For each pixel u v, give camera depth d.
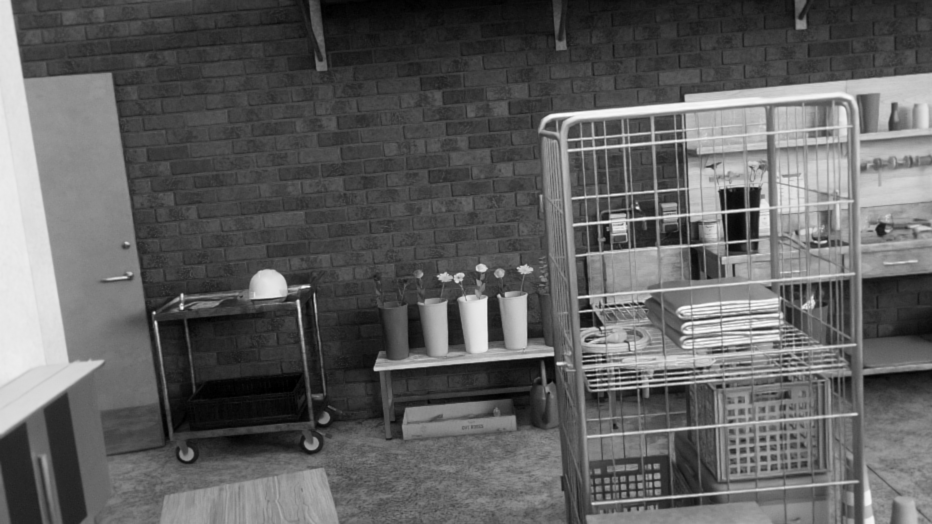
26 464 1.857
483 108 5.044
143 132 5.054
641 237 5.168
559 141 2.405
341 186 5.105
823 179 5.103
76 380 2.018
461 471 4.428
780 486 2.653
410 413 5.190
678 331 2.793
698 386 2.837
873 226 5.087
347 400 5.307
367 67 5.002
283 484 3.460
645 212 5.152
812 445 2.546
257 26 4.968
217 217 5.134
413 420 5.197
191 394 5.291
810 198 5.119
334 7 4.949
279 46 4.980
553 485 4.173
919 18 4.989
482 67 5.015
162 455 5.012
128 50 4.976
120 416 5.053
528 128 5.063
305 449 4.827
